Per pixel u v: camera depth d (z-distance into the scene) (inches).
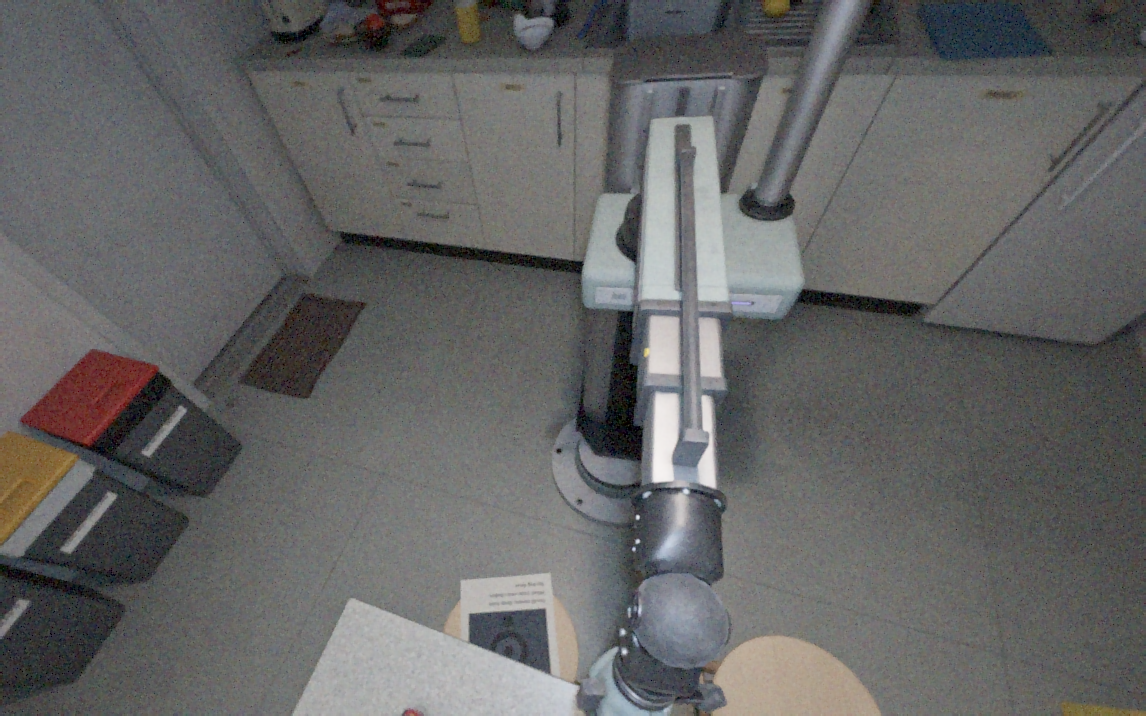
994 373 64.42
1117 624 47.57
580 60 54.28
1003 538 53.19
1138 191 48.10
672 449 15.71
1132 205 49.21
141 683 56.81
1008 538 53.12
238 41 70.86
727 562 55.63
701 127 24.98
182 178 73.37
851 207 58.70
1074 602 49.05
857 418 63.44
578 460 61.00
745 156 57.81
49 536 50.87
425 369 78.28
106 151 63.22
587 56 54.20
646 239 20.74
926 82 46.58
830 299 73.24
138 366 57.21
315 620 58.20
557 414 70.04
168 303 75.79
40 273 54.62
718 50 28.07
